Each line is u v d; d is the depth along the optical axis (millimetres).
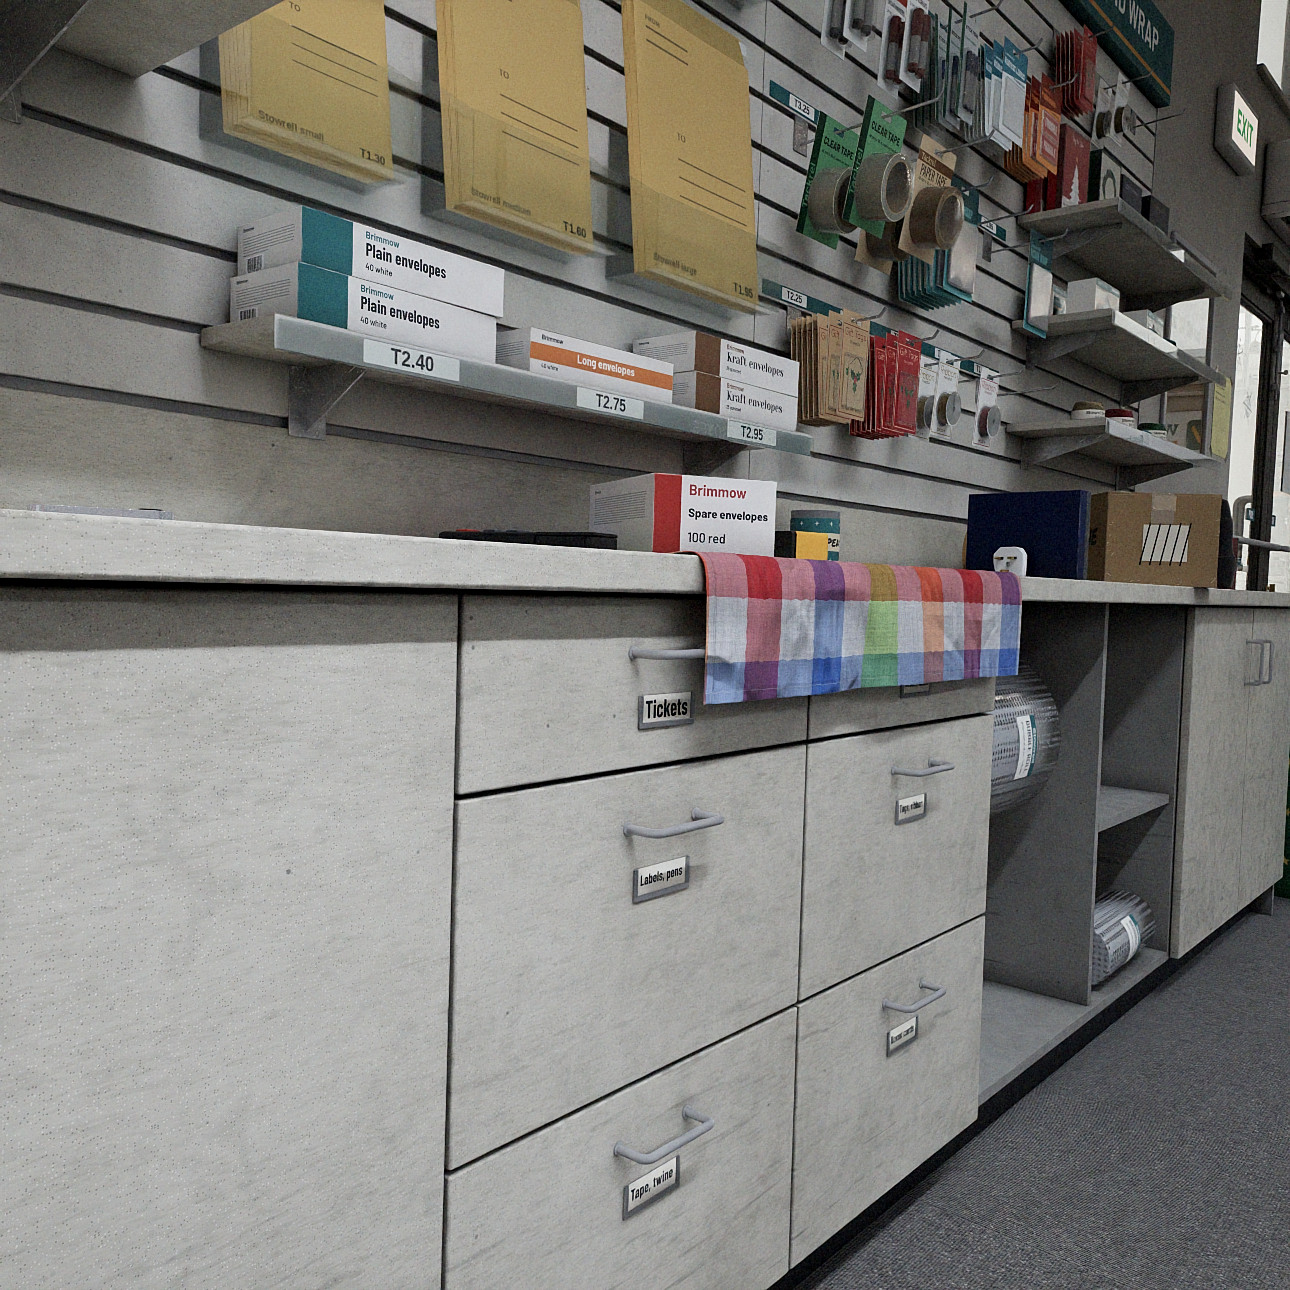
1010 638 1509
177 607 662
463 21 1283
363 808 770
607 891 967
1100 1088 1958
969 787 1519
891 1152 1399
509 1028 887
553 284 1485
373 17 1189
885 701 1328
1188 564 2436
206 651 677
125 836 647
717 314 1739
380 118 1188
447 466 1352
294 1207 747
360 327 1104
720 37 1678
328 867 751
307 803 736
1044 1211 1564
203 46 1099
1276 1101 1937
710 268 1622
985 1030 1885
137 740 649
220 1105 702
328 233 1074
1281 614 2893
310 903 742
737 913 1118
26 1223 619
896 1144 1409
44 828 613
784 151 1851
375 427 1271
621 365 1395
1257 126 3943
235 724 694
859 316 1830
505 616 860
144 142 1061
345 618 750
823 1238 1282
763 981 1161
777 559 1093
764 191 1815
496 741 860
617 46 1537
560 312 1482
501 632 857
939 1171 1659
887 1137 1389
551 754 906
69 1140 634
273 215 1082
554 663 903
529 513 1459
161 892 665
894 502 2202
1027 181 2442
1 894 599
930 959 1456
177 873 672
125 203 1050
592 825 948
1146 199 2950
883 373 1983
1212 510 2430
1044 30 2610
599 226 1529
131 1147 661
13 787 600
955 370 2138
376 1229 799
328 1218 768
